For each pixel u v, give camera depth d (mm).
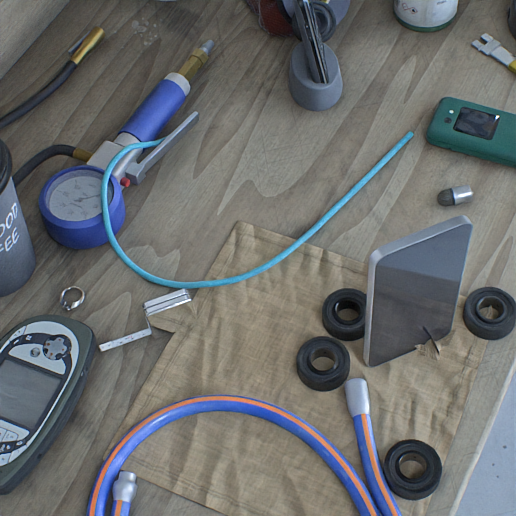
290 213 872
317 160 904
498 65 958
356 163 899
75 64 980
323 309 794
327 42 989
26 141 938
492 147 877
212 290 829
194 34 1007
